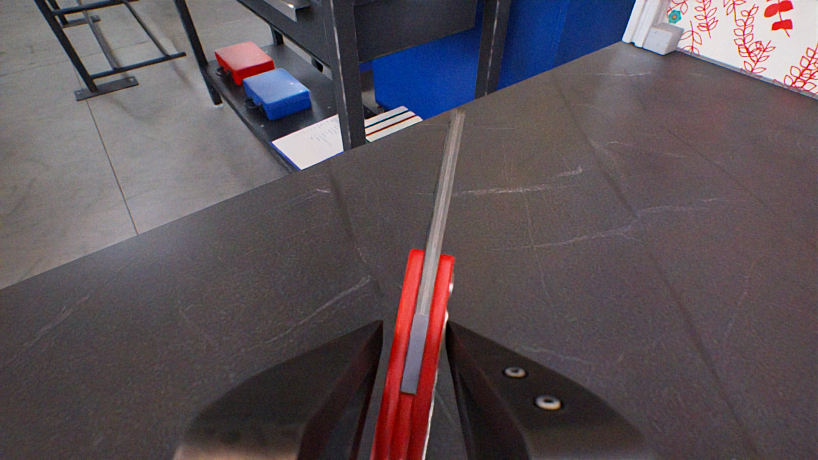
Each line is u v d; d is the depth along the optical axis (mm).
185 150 1832
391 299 277
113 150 1840
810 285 280
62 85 2270
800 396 229
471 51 1192
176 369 246
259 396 78
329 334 260
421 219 330
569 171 369
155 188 1654
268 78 1671
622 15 1040
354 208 340
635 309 269
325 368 94
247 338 259
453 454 212
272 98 1558
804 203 335
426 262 128
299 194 353
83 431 223
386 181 363
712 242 308
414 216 332
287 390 81
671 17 525
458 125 136
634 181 358
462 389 117
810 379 236
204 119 2008
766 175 360
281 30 910
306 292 283
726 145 392
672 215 328
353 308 273
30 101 2153
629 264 295
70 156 1813
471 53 1196
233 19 2921
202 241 317
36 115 2055
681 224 321
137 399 234
